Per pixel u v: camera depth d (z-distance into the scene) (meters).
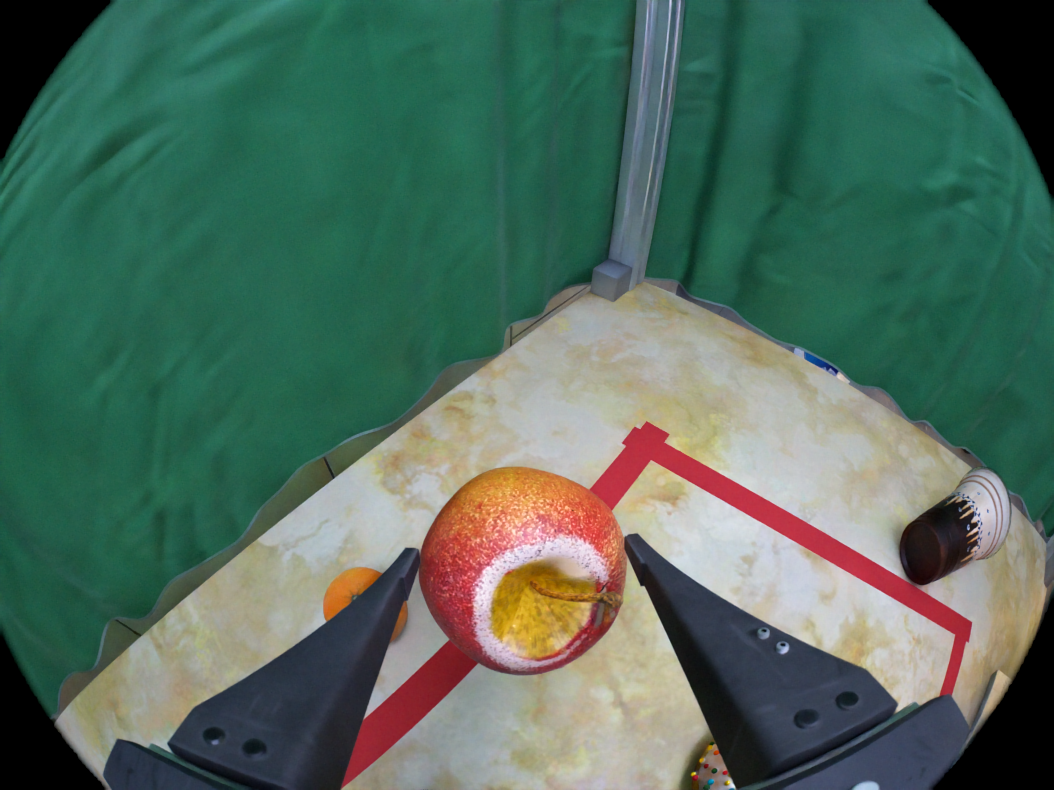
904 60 0.210
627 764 0.205
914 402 0.397
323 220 0.247
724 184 0.447
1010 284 0.241
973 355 0.321
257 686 0.063
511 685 0.245
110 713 0.164
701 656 0.074
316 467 0.579
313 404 0.330
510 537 0.127
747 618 0.081
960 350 0.324
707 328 0.516
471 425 0.399
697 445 0.387
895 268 0.354
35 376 0.129
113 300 0.165
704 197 0.484
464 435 0.391
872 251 0.369
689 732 0.217
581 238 0.520
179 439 0.232
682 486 0.355
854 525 0.319
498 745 0.216
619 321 0.517
